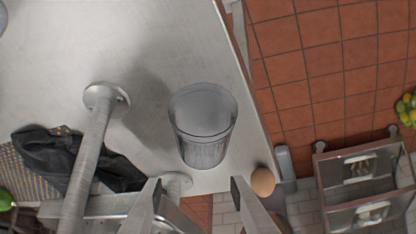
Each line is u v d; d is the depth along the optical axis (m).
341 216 1.654
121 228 0.121
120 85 0.382
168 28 0.317
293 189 2.181
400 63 1.394
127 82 0.378
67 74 0.366
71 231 0.264
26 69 0.357
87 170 0.316
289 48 1.379
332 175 1.951
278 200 2.052
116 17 0.305
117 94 0.383
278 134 1.872
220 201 2.406
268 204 2.058
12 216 1.733
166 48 0.337
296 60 1.431
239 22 0.880
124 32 0.320
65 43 0.328
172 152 0.494
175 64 0.355
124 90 0.388
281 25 1.285
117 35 0.323
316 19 1.249
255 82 1.549
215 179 0.558
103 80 0.375
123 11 0.299
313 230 1.985
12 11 0.283
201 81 0.375
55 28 0.311
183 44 0.333
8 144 0.500
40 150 0.456
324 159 1.768
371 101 1.626
